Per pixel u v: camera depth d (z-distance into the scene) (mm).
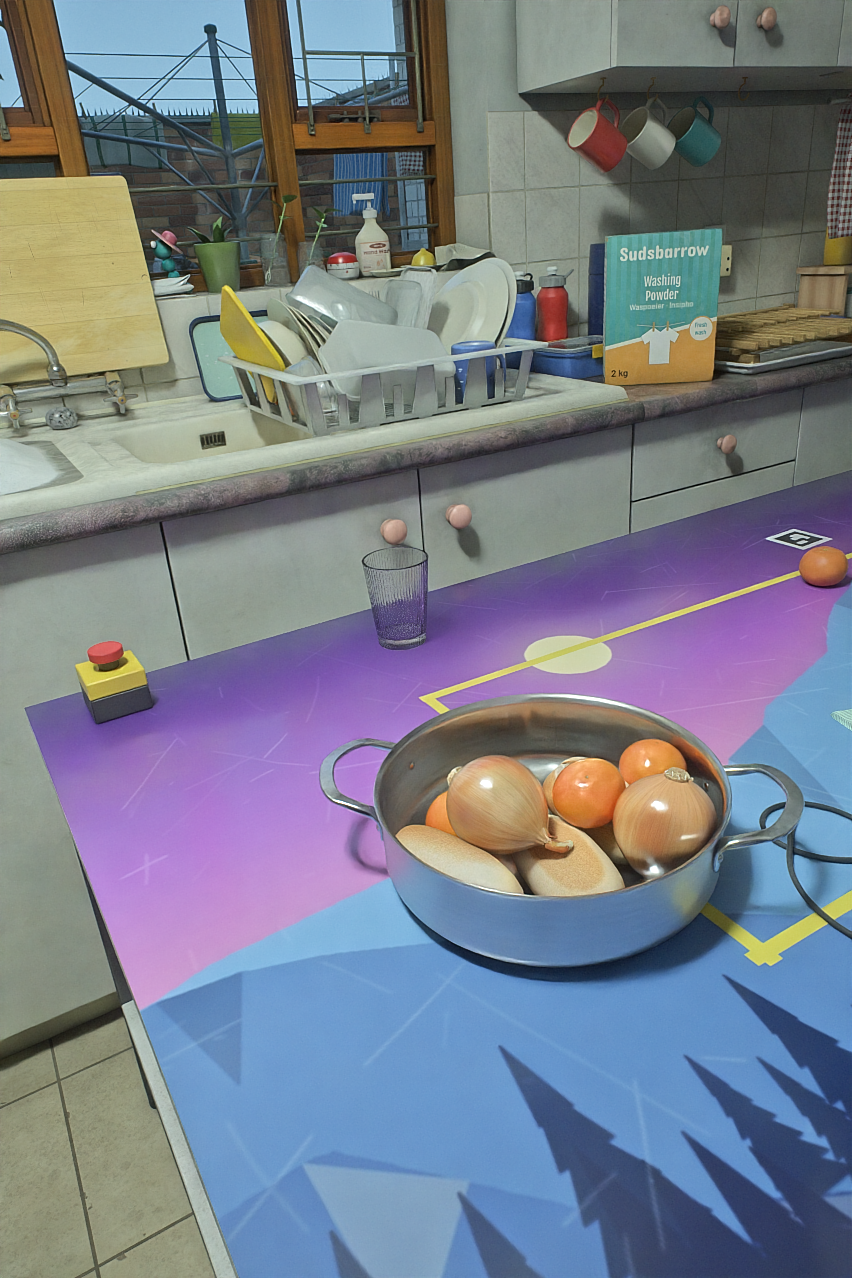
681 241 1642
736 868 756
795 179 2368
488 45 1844
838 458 1958
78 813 895
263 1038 629
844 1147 531
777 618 1199
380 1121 565
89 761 985
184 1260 1181
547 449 1560
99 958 1462
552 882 693
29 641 1234
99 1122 1373
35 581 1211
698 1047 599
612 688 1054
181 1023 647
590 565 1426
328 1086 591
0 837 1309
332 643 1223
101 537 1234
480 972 670
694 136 1886
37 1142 1351
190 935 727
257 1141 559
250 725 1032
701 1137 542
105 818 884
